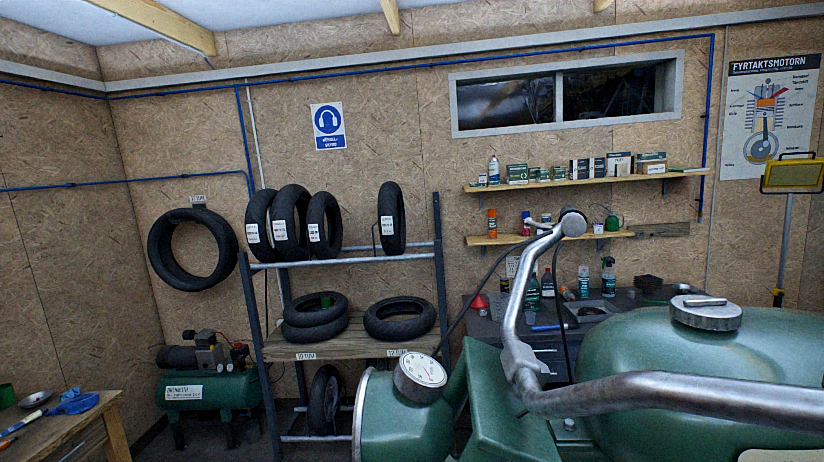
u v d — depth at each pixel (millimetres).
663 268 2336
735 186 2205
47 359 1923
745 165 2174
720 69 2084
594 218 2304
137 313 2494
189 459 2346
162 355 2394
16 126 1854
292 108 2303
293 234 1940
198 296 2619
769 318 359
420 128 2271
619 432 328
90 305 2172
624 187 2253
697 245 2291
